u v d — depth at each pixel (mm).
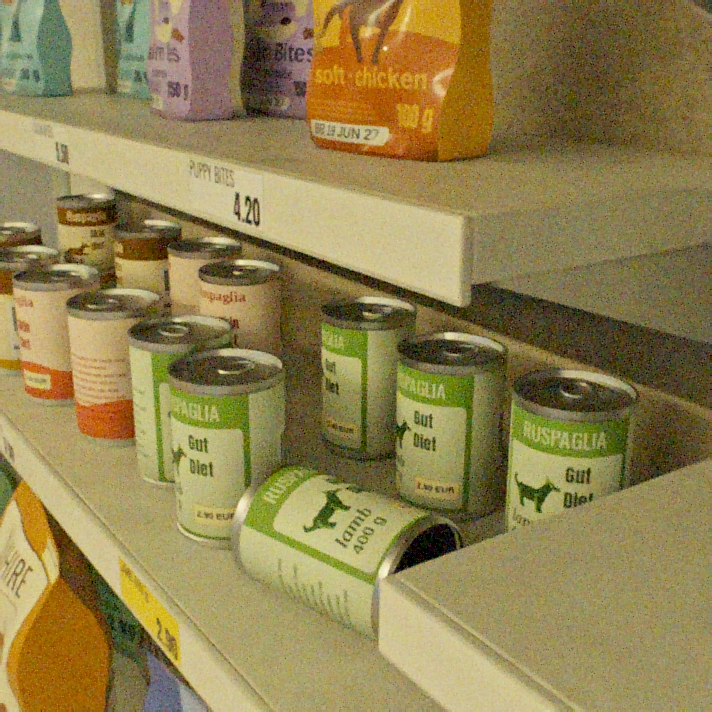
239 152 561
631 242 426
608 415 534
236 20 979
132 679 1178
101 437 751
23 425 794
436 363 622
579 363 667
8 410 825
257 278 824
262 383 578
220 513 596
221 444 581
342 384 718
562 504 552
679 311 506
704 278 511
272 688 476
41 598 815
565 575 388
